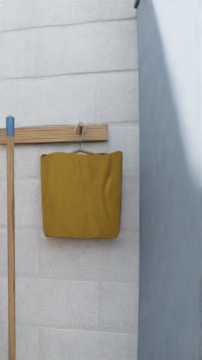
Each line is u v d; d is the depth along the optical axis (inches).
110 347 39.28
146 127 34.03
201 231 20.15
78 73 39.44
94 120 39.09
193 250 21.44
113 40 38.35
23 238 41.37
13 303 32.73
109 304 39.18
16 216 41.56
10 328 32.75
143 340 35.13
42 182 37.64
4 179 41.90
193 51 20.95
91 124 39.32
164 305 27.75
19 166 41.28
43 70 40.30
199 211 20.47
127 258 38.63
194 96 21.03
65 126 39.02
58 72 39.90
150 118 32.35
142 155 35.99
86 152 37.47
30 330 41.51
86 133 38.49
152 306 31.67
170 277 26.24
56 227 36.89
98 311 39.63
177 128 24.47
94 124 39.24
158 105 29.44
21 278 41.63
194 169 21.26
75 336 40.21
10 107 41.35
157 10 28.84
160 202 29.17
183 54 22.79
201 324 19.93
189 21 21.42
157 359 29.53
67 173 36.45
